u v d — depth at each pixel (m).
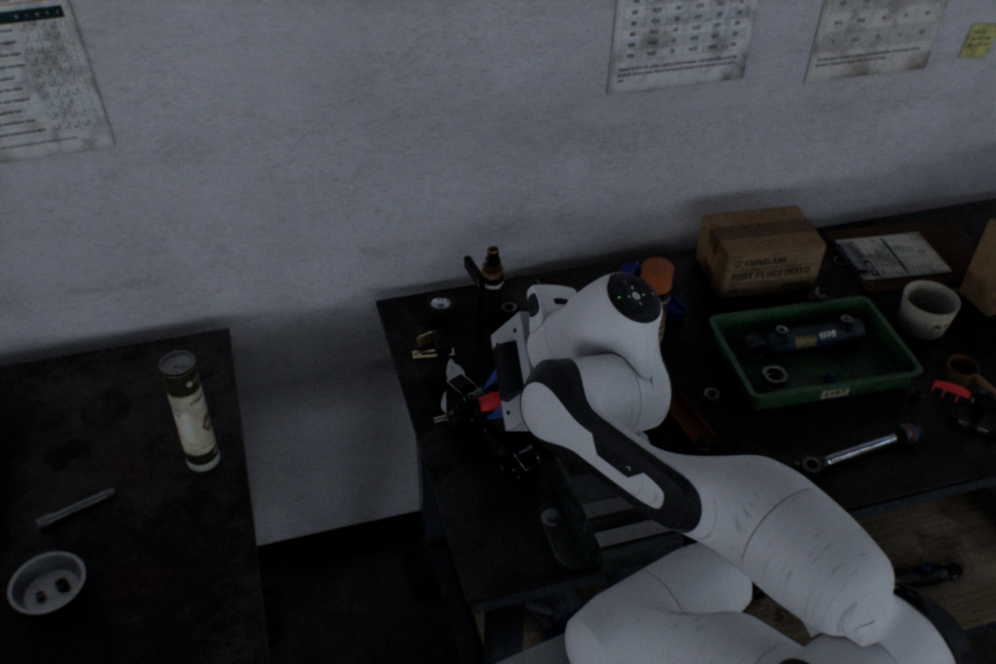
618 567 1.388
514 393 1.234
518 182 2.005
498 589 1.519
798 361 1.927
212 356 1.891
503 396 1.238
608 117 1.965
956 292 2.114
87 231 1.790
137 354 1.888
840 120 2.153
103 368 1.856
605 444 0.986
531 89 1.870
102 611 1.469
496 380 1.347
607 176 2.063
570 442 1.022
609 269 2.136
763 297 2.080
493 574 1.540
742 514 0.911
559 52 1.836
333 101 1.765
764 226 2.069
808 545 0.867
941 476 1.721
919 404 1.853
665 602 1.131
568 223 2.116
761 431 1.788
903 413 1.834
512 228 2.079
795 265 2.046
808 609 0.863
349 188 1.895
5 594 1.485
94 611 1.468
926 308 2.046
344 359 2.183
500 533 1.599
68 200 1.739
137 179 1.752
